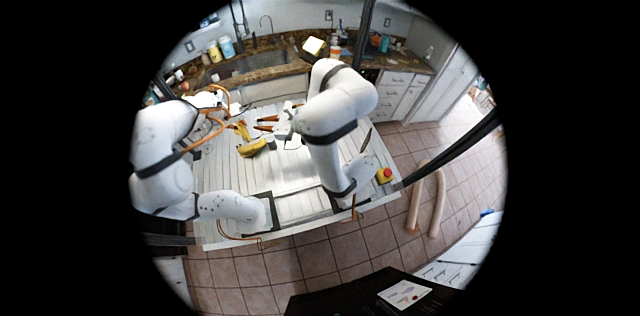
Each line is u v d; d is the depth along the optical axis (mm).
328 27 1021
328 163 272
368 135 608
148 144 115
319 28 1018
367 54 986
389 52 1005
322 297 859
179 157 165
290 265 1171
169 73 828
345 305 673
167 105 153
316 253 1225
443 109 1684
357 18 951
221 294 982
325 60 260
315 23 964
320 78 271
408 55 1095
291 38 1007
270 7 730
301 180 678
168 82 772
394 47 1055
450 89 1267
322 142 239
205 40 773
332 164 273
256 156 720
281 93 1015
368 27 506
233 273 1093
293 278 1123
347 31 1016
